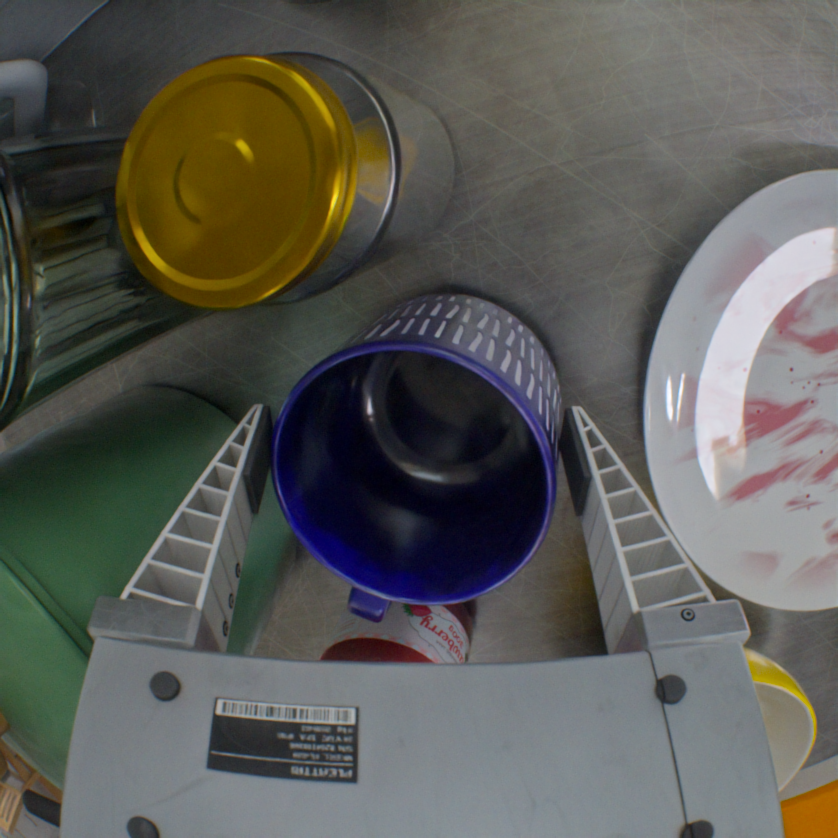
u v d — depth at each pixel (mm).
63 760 158
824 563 243
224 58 115
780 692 248
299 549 309
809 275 202
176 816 78
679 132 200
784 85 178
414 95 215
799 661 279
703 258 200
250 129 122
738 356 222
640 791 86
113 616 121
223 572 148
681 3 174
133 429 235
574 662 108
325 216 127
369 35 206
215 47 216
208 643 129
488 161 221
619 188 214
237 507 163
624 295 231
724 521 246
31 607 135
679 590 147
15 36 166
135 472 213
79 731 87
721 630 123
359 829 82
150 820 76
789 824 351
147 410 253
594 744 94
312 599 321
